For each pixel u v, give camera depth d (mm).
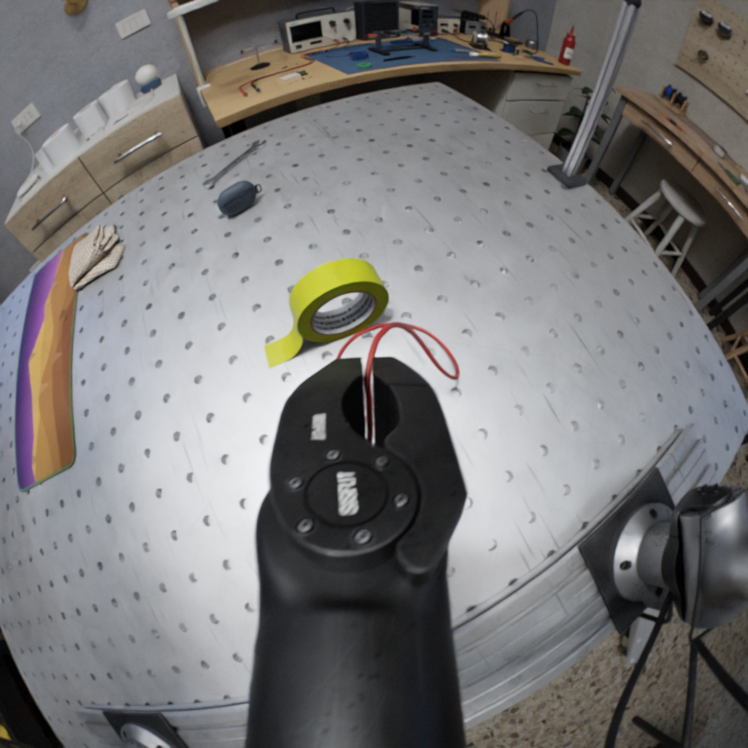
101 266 431
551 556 279
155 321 400
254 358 374
